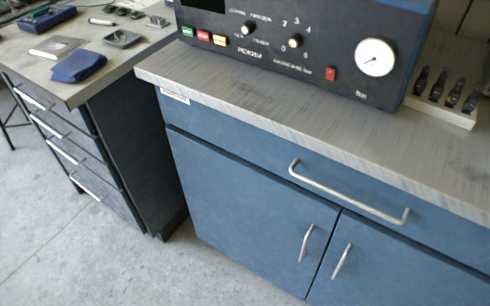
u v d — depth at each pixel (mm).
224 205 913
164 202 1235
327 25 495
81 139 915
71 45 847
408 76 472
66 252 1326
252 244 981
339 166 545
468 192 424
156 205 1195
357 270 727
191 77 644
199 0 611
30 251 1327
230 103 580
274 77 634
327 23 493
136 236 1385
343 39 495
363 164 483
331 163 552
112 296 1192
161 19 903
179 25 691
